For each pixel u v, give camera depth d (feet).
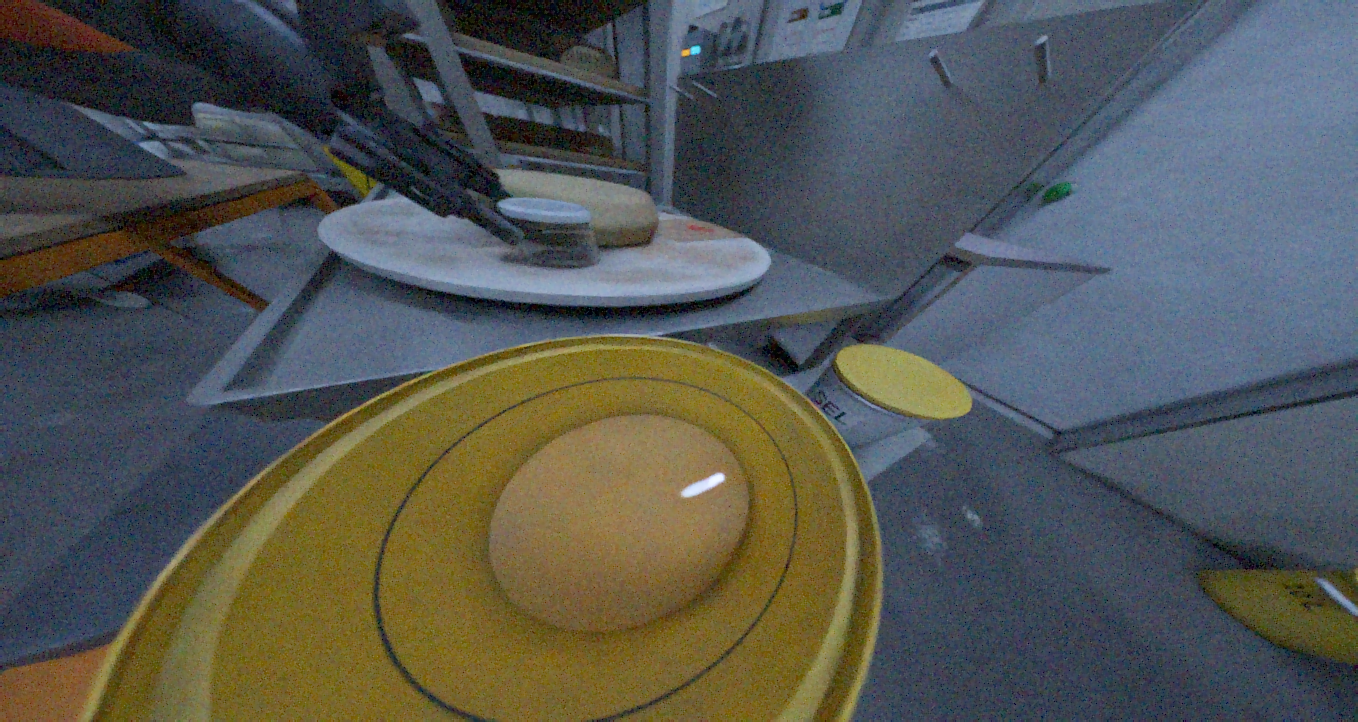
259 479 0.353
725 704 0.331
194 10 0.428
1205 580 2.656
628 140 9.940
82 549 1.293
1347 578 2.125
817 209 1.741
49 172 1.219
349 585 0.393
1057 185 3.255
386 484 0.490
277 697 0.275
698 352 0.790
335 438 0.435
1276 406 2.455
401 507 0.509
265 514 0.353
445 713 0.338
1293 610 2.221
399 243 0.911
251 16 0.453
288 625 0.320
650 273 1.026
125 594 1.204
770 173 1.909
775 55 4.606
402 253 0.853
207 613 0.283
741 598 0.547
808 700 0.296
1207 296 2.888
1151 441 3.102
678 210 3.038
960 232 1.242
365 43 0.533
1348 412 2.231
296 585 0.346
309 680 0.300
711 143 2.237
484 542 0.681
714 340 1.074
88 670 1.199
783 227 2.006
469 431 0.648
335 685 0.310
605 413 1.029
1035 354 4.124
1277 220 2.486
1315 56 2.153
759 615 0.462
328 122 0.554
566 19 2.704
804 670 0.322
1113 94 2.471
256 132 6.247
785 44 4.412
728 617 0.512
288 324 0.696
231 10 0.441
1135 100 2.658
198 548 0.302
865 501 0.470
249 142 6.214
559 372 0.756
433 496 0.579
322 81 0.515
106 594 1.197
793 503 0.639
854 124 1.397
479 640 0.471
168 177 1.467
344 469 0.432
